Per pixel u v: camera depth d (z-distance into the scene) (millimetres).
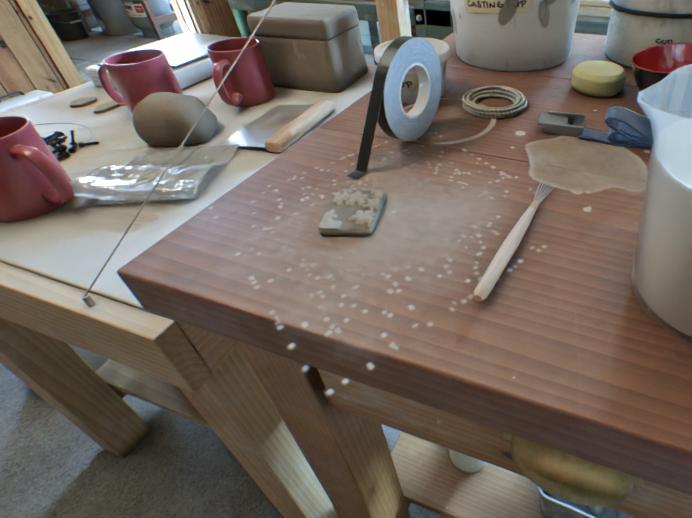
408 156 433
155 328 376
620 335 260
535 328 265
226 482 939
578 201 370
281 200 373
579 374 240
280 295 287
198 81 833
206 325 309
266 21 740
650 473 229
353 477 518
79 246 459
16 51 2127
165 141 621
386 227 343
